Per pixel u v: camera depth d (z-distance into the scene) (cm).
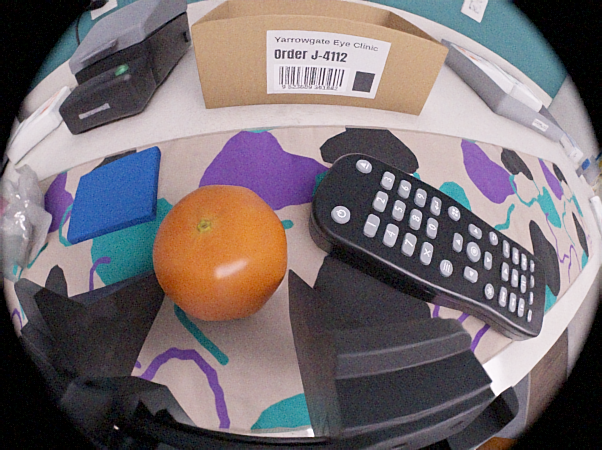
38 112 15.9
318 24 13.3
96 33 12.1
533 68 33.5
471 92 29.3
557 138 30.4
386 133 19.5
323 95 19.7
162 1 14.1
